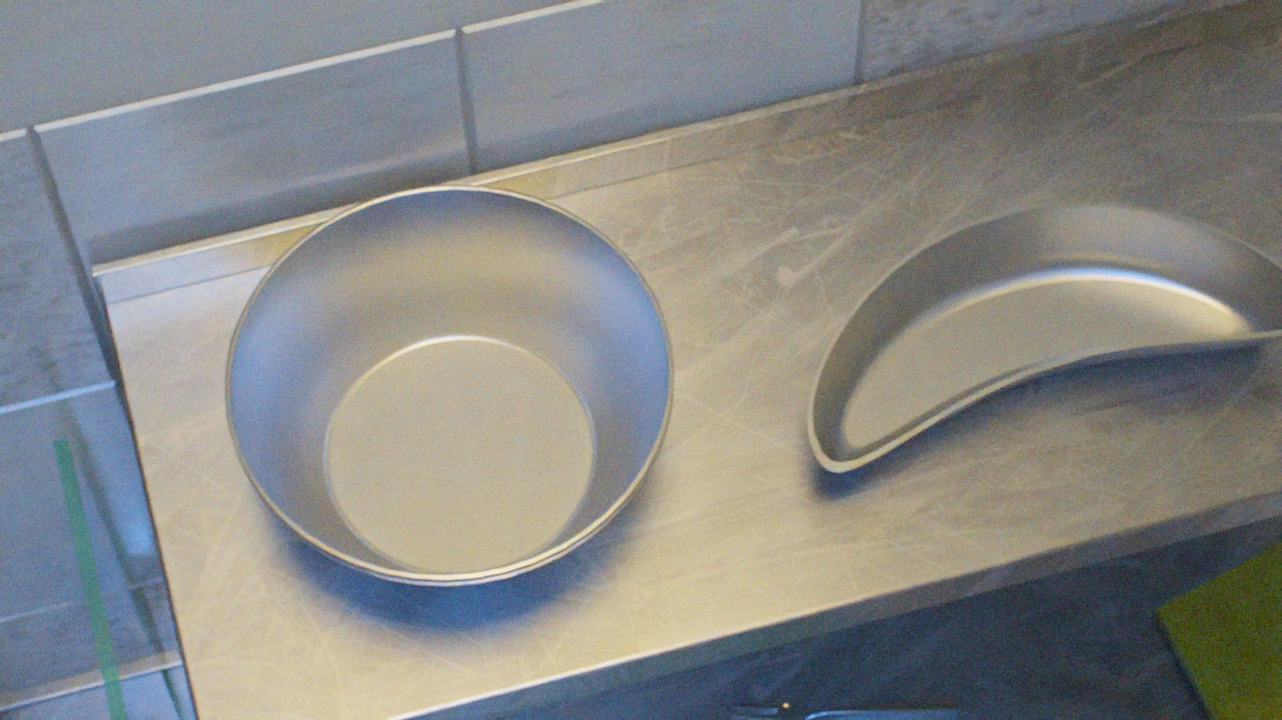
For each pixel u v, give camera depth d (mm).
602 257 1427
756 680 2014
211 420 1481
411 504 1449
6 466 1656
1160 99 1565
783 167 1547
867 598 1434
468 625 1429
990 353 1493
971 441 1472
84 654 1890
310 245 1426
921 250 1474
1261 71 1572
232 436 1375
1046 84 1570
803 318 1505
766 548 1446
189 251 1491
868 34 1514
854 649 2024
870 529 1451
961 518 1453
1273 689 1993
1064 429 1475
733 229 1530
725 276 1517
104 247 1492
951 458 1468
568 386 1478
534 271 1457
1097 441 1472
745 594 1435
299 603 1434
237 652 1423
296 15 1375
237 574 1442
